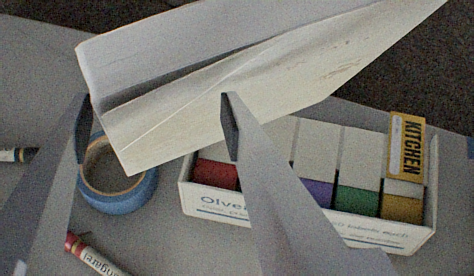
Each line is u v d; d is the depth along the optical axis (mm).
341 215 527
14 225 102
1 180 628
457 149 666
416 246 561
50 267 111
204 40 157
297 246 102
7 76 711
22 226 102
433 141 580
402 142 595
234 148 166
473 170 650
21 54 731
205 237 600
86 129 168
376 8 174
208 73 165
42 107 685
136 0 1799
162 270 579
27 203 111
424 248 596
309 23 164
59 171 129
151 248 591
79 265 577
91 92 150
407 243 558
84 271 574
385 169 579
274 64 199
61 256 126
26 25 761
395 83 1645
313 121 608
